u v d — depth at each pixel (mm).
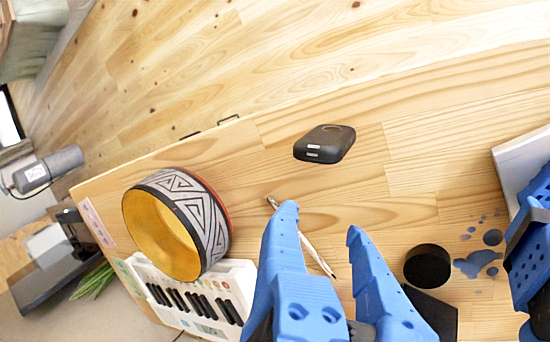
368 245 128
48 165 1870
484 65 175
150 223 429
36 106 2334
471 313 268
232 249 422
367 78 230
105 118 1717
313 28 885
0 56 1472
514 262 146
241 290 379
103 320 924
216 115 1250
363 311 107
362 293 115
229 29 1032
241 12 976
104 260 1562
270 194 338
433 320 249
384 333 72
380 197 270
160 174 349
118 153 1806
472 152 208
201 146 359
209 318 464
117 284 1188
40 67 1932
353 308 355
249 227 381
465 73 186
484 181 211
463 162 215
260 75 1061
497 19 592
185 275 390
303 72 975
